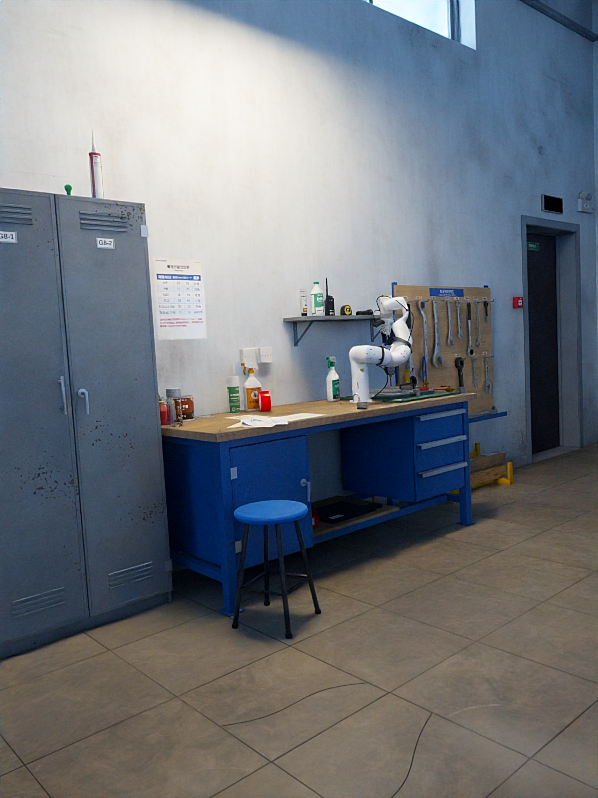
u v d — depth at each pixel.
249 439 2.916
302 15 3.940
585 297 6.437
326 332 4.144
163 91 3.343
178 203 3.418
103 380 2.770
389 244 4.514
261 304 3.796
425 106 4.729
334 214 4.161
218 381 3.614
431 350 4.789
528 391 5.755
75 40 3.038
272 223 3.833
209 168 3.538
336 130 4.152
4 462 2.515
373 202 4.396
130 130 3.230
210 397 3.583
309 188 4.016
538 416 6.280
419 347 4.697
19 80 2.879
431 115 4.777
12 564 2.545
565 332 6.423
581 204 6.234
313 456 4.100
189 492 3.124
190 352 3.491
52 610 2.654
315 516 3.464
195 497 3.088
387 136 4.470
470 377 5.123
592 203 6.375
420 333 4.700
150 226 3.316
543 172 5.843
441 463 3.850
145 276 2.885
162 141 3.347
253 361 3.725
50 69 2.966
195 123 3.472
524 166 5.632
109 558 2.810
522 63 5.565
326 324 4.142
